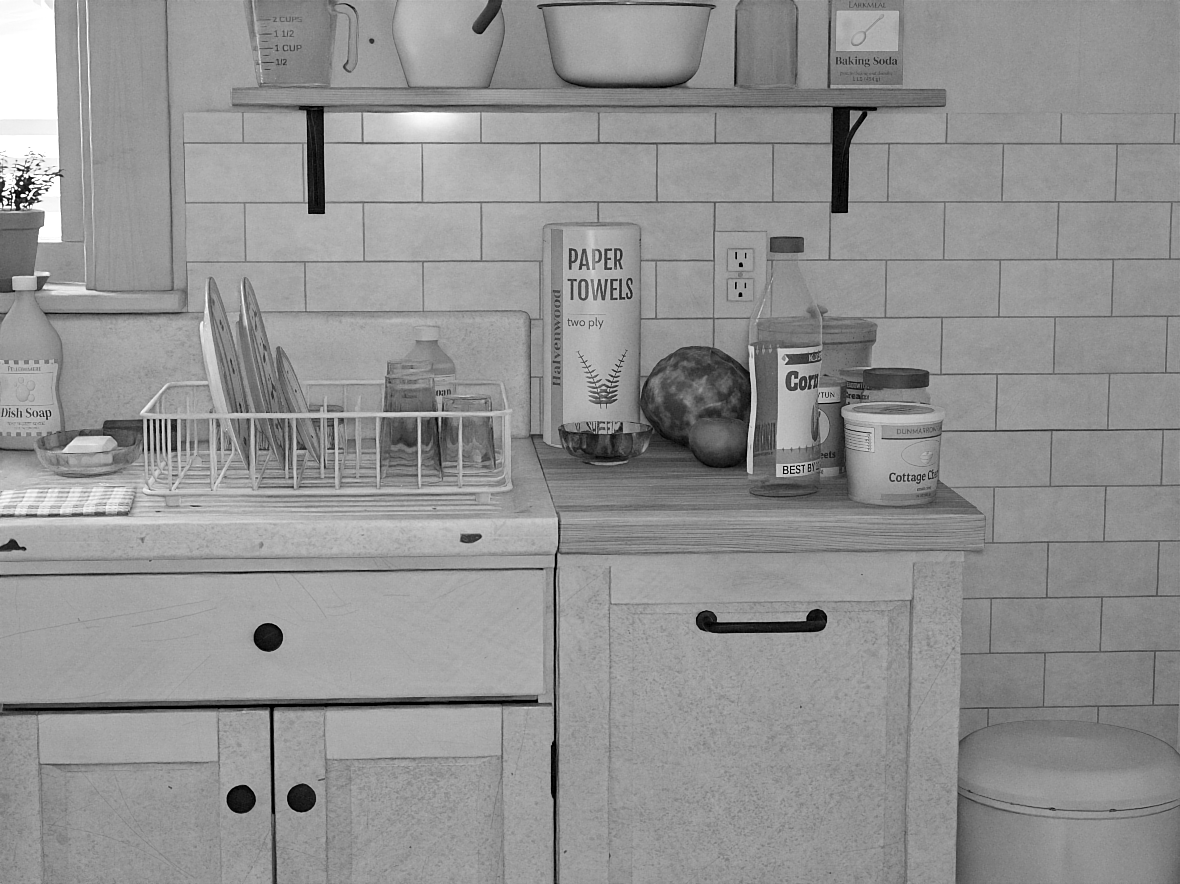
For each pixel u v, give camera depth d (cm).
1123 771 285.9
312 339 302.6
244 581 249.3
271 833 253.7
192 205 301.9
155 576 248.7
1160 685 320.6
